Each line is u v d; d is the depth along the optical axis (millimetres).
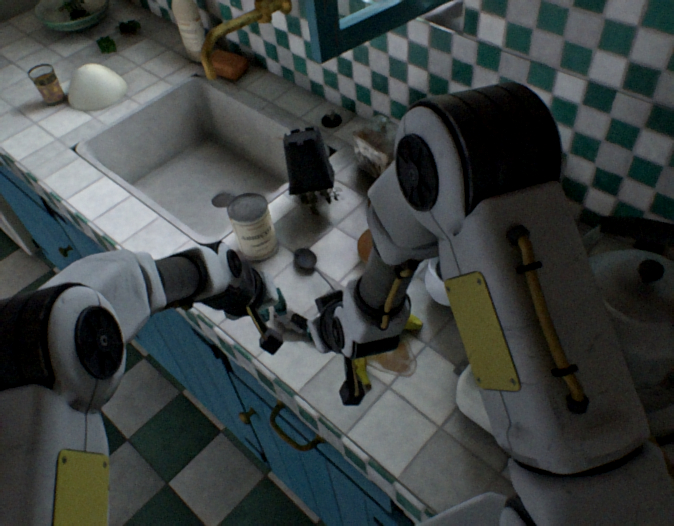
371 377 966
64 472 373
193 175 1581
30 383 387
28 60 1687
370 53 1254
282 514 1681
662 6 811
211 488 1745
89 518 384
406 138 389
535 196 373
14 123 1501
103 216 1262
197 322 1108
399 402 935
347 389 751
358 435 907
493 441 884
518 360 357
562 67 967
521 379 357
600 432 349
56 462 370
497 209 363
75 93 1503
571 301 366
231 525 1675
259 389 1169
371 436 904
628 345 708
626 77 904
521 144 367
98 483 400
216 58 1548
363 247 1101
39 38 1761
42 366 384
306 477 1382
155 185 1568
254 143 1547
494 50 1036
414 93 1235
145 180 1584
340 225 1188
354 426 916
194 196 1529
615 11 857
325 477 1236
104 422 1908
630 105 927
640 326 709
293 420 1127
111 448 1851
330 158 1321
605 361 365
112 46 1672
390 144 1177
